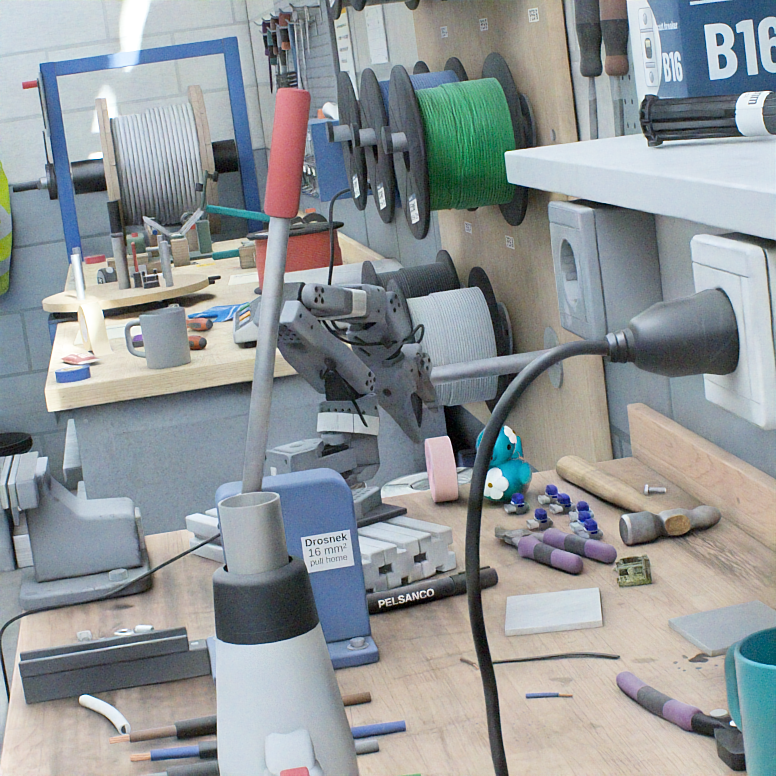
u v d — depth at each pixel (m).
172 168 5.791
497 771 0.860
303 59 4.333
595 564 1.641
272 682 0.994
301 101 1.384
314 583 1.466
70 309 3.920
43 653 1.475
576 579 1.604
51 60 6.287
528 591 1.588
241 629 0.995
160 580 1.780
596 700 1.303
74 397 3.085
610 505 1.839
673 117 1.062
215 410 3.155
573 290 1.105
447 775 1.203
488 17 2.405
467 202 2.237
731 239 0.819
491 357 2.529
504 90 2.207
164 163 5.786
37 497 1.728
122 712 1.409
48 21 6.264
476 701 1.335
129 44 6.319
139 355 3.173
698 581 1.549
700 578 1.556
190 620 1.633
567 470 1.941
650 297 1.057
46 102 5.863
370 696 1.362
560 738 1.241
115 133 5.814
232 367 3.118
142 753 1.284
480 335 2.525
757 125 1.027
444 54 2.750
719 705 1.259
